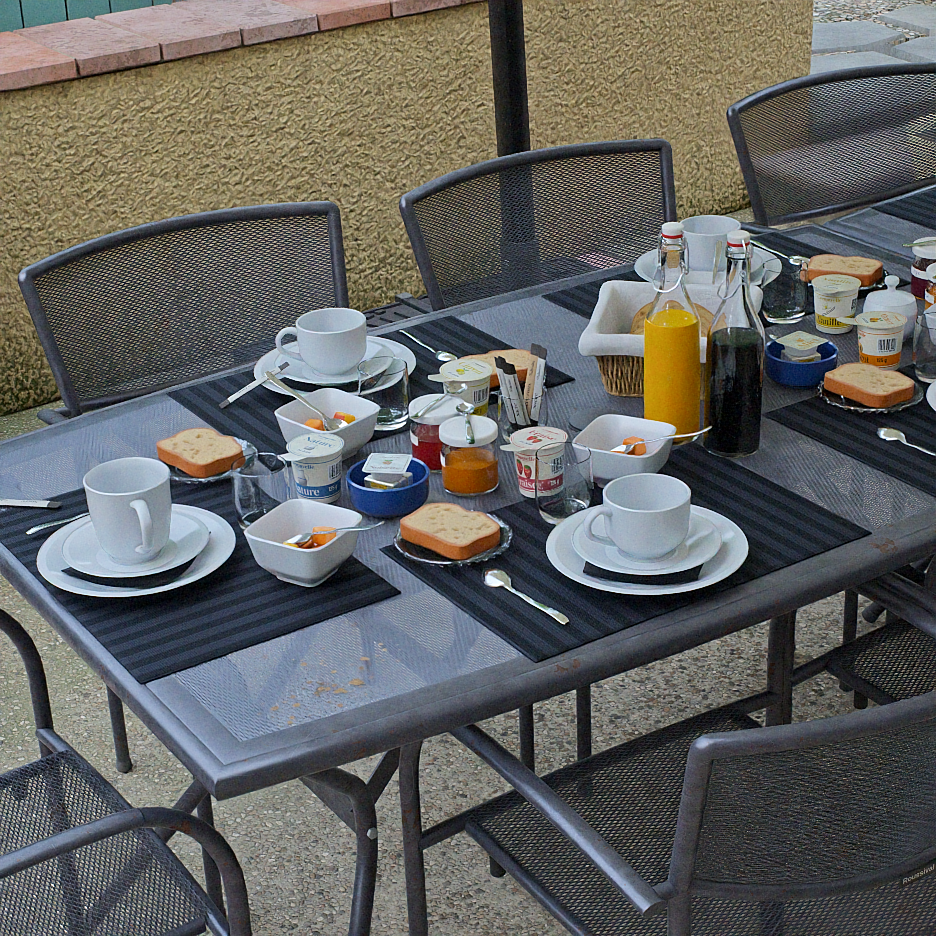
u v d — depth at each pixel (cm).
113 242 285.9
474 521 209.7
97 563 207.4
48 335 275.8
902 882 180.1
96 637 196.6
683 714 313.9
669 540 200.2
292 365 254.7
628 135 516.5
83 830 181.4
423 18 466.1
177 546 210.4
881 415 238.0
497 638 193.4
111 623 199.0
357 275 480.3
